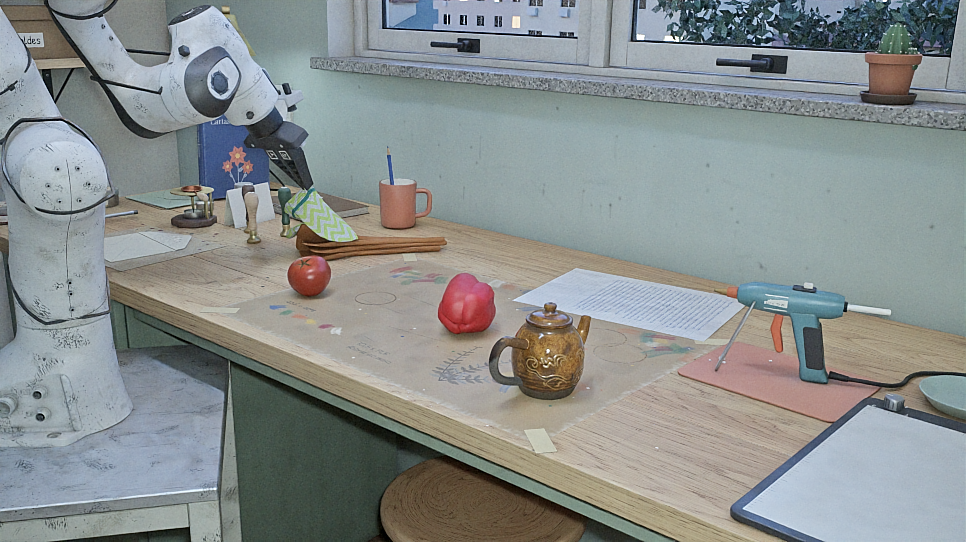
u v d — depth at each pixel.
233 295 1.381
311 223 1.535
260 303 1.346
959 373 1.121
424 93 1.847
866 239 1.335
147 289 1.402
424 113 1.859
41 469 1.084
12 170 1.032
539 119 1.674
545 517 1.325
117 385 1.211
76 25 1.222
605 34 1.634
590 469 0.889
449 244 1.683
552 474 0.913
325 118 2.062
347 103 2.004
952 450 0.919
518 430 0.965
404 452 2.131
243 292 1.396
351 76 1.977
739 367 1.133
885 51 1.266
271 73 2.154
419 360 1.145
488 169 1.779
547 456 0.913
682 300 1.388
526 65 1.759
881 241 1.322
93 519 1.028
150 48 2.372
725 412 1.017
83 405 1.160
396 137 1.927
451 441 1.000
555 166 1.673
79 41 1.252
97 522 1.030
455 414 1.001
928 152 1.256
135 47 2.341
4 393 1.141
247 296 1.378
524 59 1.779
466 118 1.789
